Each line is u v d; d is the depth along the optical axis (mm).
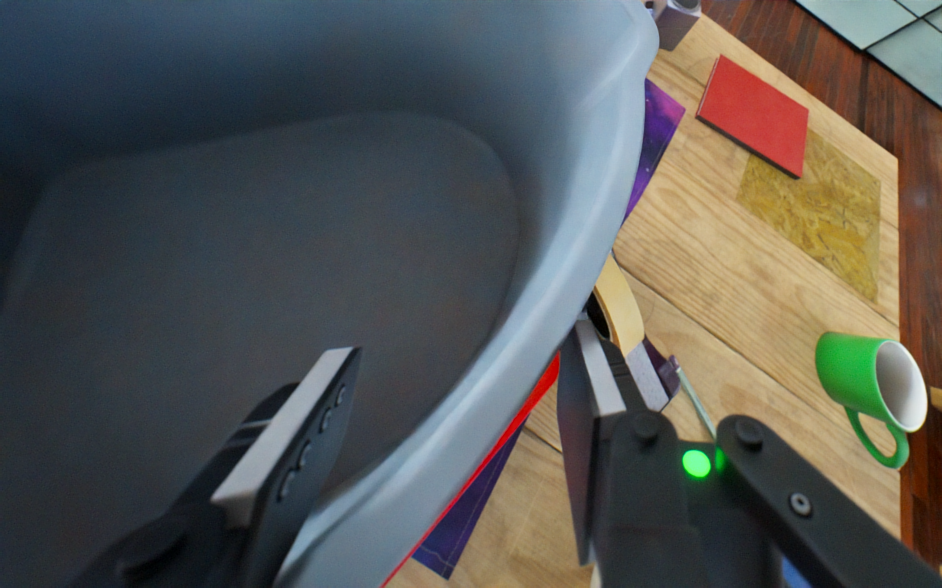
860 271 571
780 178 603
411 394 236
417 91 342
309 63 285
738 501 57
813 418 439
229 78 263
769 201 571
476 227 314
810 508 53
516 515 309
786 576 336
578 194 157
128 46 220
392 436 221
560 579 301
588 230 105
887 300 567
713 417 400
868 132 1908
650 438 62
